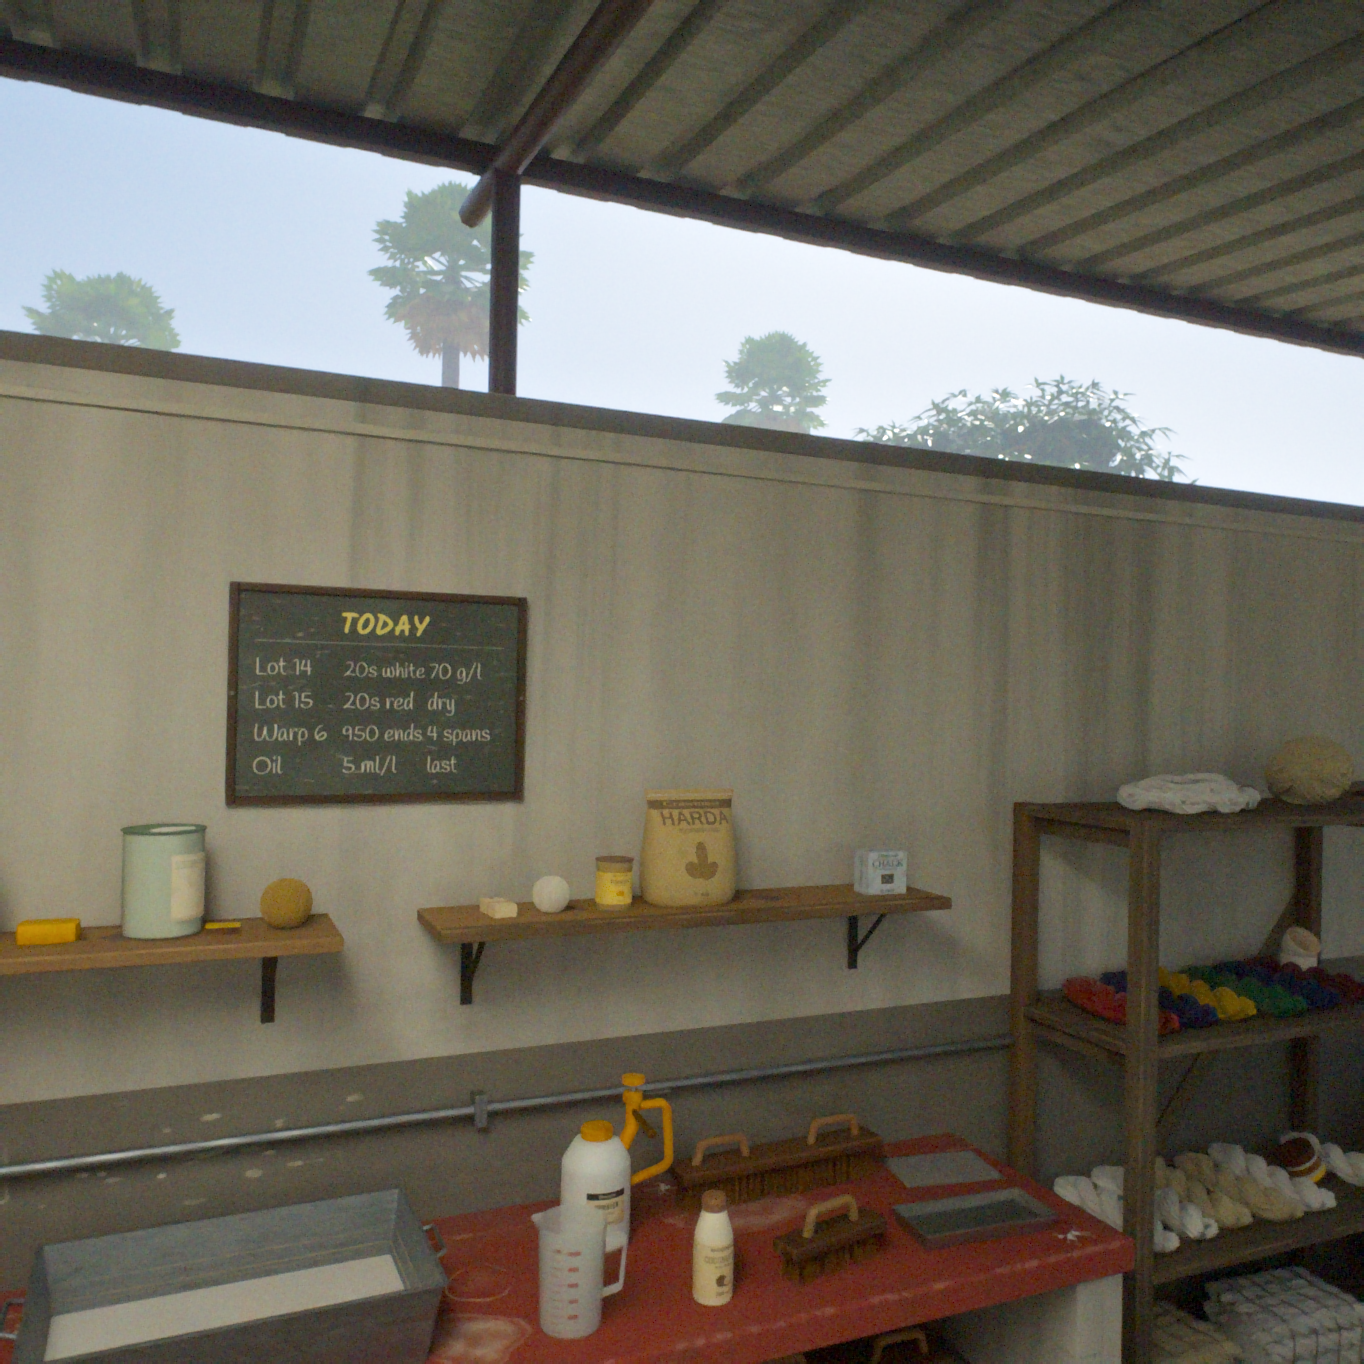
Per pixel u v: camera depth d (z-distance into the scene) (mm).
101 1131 1882
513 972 2166
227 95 2167
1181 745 2869
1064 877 2716
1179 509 2863
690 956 2317
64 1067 1860
